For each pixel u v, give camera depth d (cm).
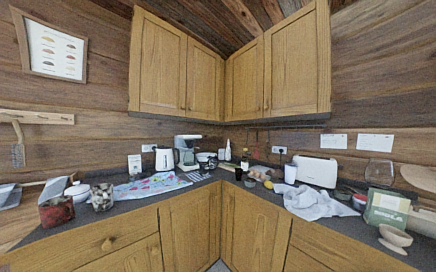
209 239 75.8
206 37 99.1
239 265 68.6
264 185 69.5
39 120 52.4
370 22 53.8
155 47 67.6
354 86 61.8
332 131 72.3
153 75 68.7
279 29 68.7
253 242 60.0
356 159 62.9
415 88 45.3
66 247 29.5
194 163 95.8
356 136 62.6
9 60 46.4
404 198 29.2
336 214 39.0
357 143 62.0
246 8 71.0
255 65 85.3
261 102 82.5
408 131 46.9
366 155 59.0
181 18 79.8
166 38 71.6
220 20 81.9
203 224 70.8
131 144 88.0
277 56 71.5
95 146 72.4
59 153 59.8
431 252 25.2
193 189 63.4
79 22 60.0
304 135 86.2
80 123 66.1
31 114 50.4
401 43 47.3
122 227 40.5
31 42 49.3
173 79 77.8
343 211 41.5
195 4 69.0
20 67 48.4
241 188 65.7
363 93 59.0
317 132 79.3
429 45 43.1
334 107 70.8
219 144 158.4
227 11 74.4
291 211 44.2
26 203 51.4
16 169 49.1
